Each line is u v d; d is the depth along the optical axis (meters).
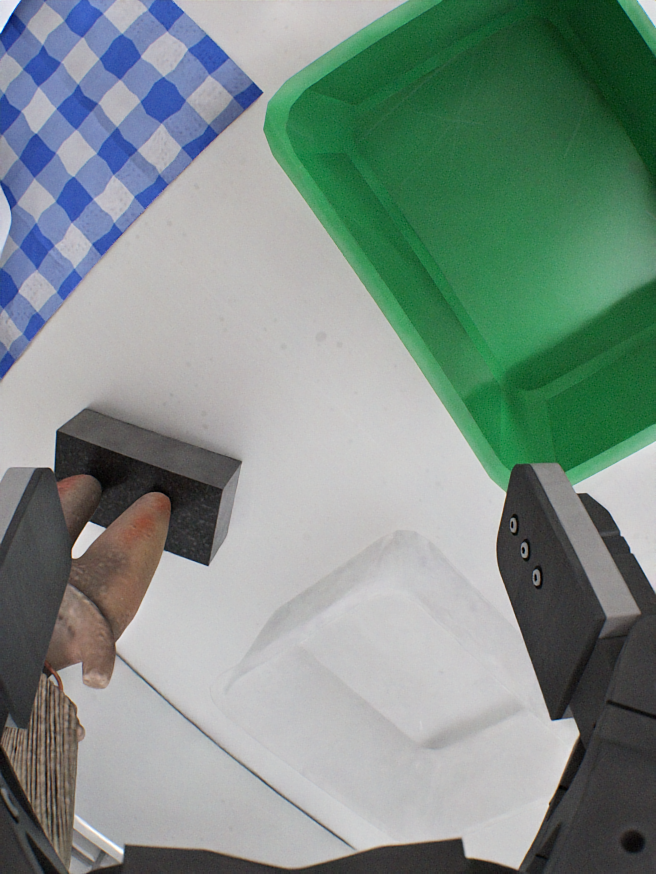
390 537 0.256
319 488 0.253
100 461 0.239
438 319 0.194
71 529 0.211
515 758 0.294
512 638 0.265
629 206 0.192
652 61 0.135
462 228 0.206
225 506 0.247
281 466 0.252
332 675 0.290
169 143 0.210
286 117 0.155
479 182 0.199
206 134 0.207
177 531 0.245
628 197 0.191
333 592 0.271
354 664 0.285
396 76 0.184
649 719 0.063
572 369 0.217
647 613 0.083
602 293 0.205
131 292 0.235
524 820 0.314
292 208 0.214
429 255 0.211
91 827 0.238
